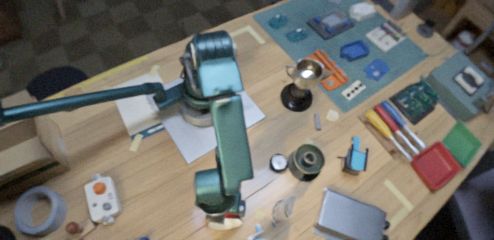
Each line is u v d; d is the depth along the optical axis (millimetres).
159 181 677
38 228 551
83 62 1967
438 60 987
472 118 856
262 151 740
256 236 628
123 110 773
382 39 1002
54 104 457
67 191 643
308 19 1036
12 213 599
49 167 615
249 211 656
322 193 686
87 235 596
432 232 1320
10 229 575
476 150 755
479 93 846
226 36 373
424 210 683
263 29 991
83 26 2161
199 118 716
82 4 2303
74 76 1135
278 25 1001
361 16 1040
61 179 657
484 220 897
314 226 640
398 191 706
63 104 469
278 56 927
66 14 2226
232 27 984
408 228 656
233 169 381
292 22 1020
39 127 562
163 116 762
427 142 794
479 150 792
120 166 689
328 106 834
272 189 688
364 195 696
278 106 821
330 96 852
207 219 470
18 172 554
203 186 378
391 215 672
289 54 933
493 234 868
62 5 2284
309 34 992
